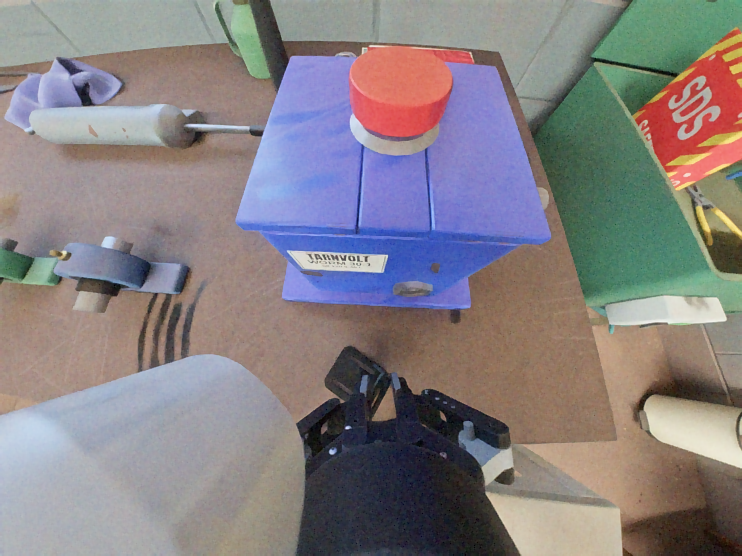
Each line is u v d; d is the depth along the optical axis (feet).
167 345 0.703
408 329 0.736
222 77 1.223
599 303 1.301
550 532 0.580
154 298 0.758
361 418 0.351
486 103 0.372
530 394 0.670
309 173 0.309
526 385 0.679
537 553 0.562
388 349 0.713
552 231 0.880
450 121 0.352
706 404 2.531
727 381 2.680
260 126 0.907
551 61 1.415
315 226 0.282
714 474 2.679
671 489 2.782
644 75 1.268
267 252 0.827
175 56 1.322
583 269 1.344
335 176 0.307
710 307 0.974
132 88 1.203
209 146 1.020
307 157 0.319
